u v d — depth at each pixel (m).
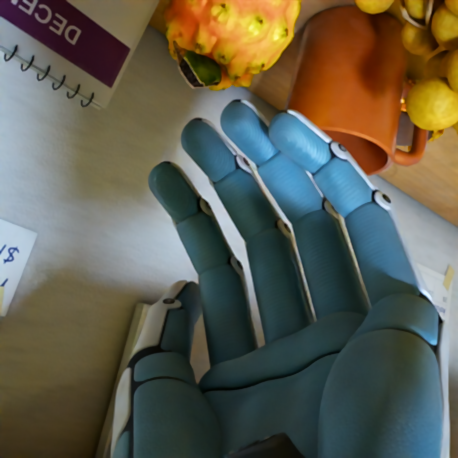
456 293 0.744
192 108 0.465
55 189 0.381
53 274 0.376
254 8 0.281
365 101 0.335
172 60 0.455
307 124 0.158
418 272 0.141
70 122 0.391
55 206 0.380
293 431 0.111
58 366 0.374
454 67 0.240
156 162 0.437
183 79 0.461
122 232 0.413
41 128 0.377
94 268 0.396
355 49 0.344
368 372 0.102
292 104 0.357
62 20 0.259
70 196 0.388
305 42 0.372
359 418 0.093
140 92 0.432
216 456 0.119
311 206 0.175
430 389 0.099
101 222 0.402
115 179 0.412
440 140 0.515
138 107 0.430
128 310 0.412
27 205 0.367
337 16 0.357
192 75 0.298
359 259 0.149
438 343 0.119
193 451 0.114
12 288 0.356
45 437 0.365
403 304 0.126
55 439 0.369
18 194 0.364
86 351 0.388
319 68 0.349
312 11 0.374
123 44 0.284
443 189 0.629
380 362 0.104
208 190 0.471
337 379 0.107
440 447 0.091
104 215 0.404
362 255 0.147
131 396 0.134
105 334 0.398
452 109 0.255
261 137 0.174
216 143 0.186
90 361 0.389
